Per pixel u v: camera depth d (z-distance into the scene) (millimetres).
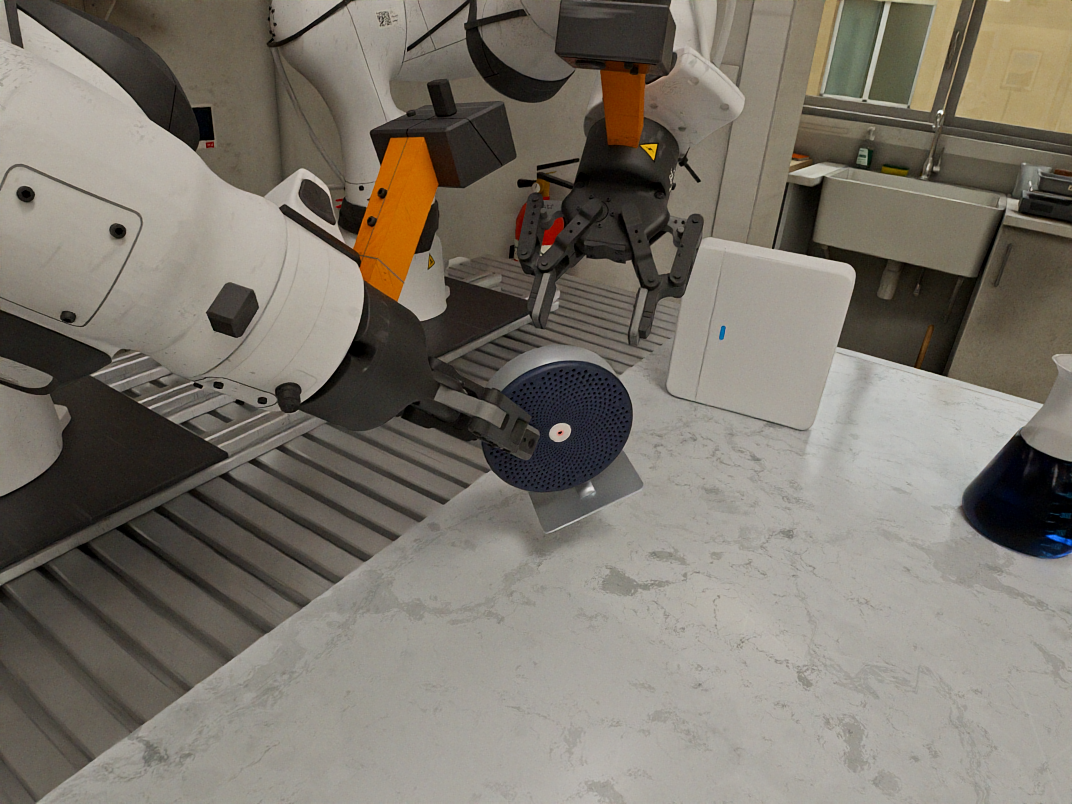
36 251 214
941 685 454
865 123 2688
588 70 1388
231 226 264
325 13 672
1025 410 865
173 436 588
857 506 641
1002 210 2141
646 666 453
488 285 1065
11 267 215
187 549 516
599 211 510
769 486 660
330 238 314
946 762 401
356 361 326
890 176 2626
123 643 446
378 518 571
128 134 230
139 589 487
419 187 358
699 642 476
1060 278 2058
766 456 710
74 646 425
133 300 241
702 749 400
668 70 429
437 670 437
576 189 527
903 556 578
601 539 569
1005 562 580
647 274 494
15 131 200
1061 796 382
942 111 2372
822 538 593
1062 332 2105
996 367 2249
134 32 1549
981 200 2482
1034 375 2192
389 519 571
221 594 485
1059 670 471
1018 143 2459
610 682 440
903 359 2929
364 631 460
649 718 417
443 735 395
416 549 539
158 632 443
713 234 1361
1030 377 2201
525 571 527
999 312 2187
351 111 745
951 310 2628
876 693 445
